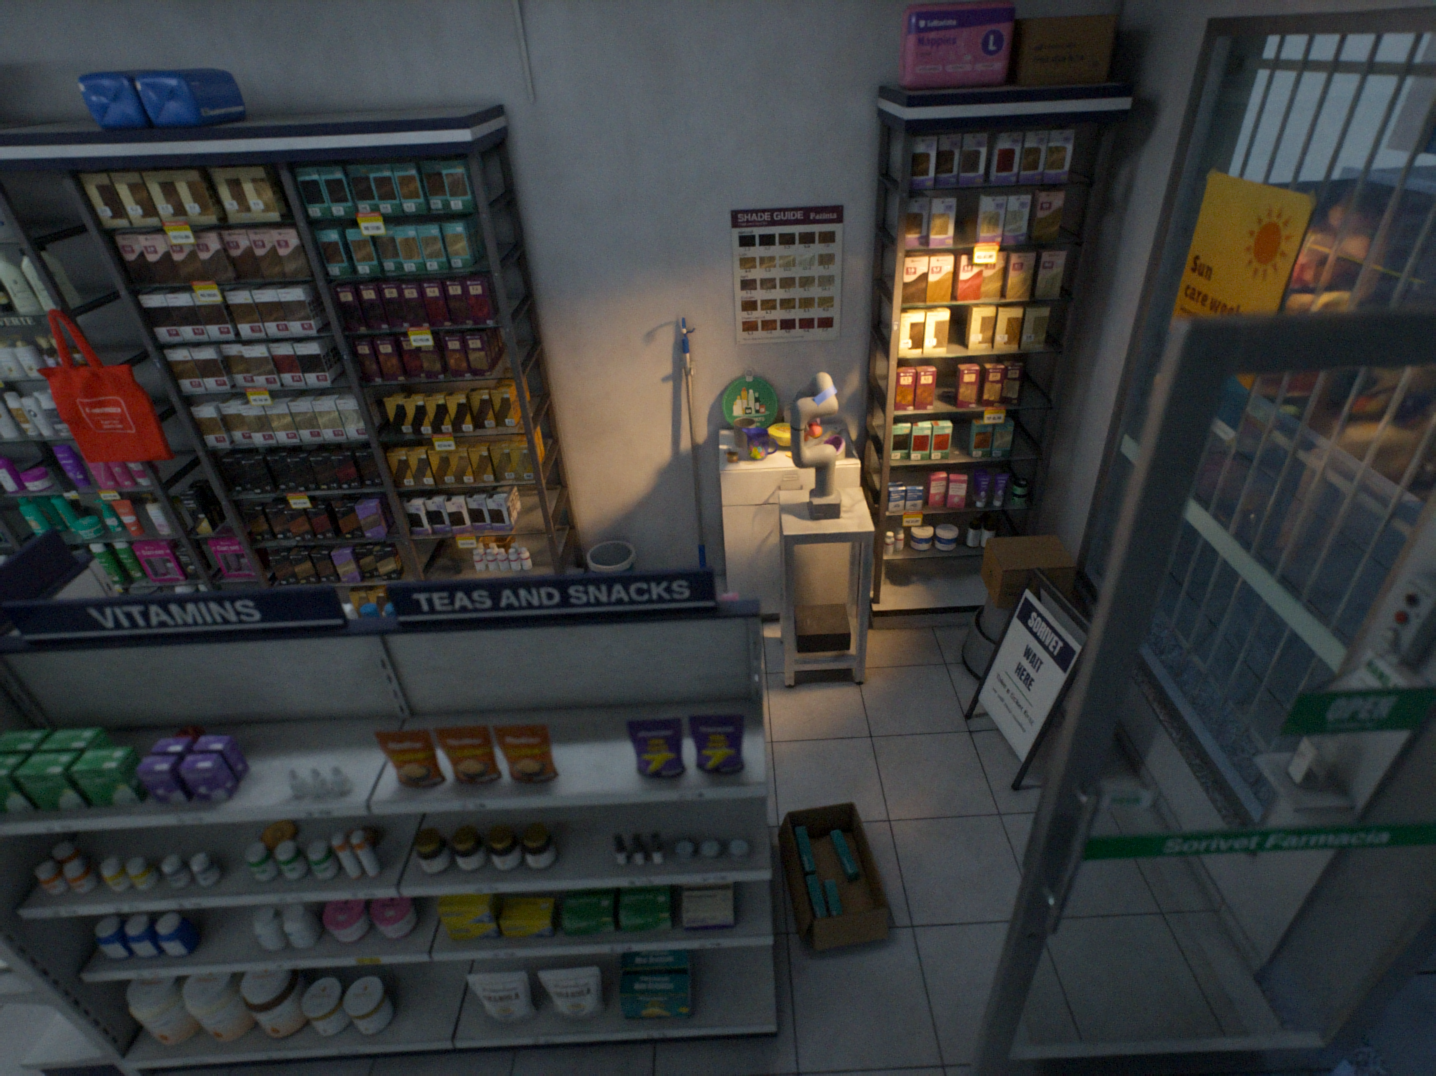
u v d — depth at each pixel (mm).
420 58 2828
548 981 2076
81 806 1737
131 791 1723
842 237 3212
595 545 3948
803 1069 2165
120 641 1783
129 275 3191
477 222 3131
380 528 3419
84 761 1700
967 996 2309
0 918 1813
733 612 1783
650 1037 2141
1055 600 2727
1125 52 2800
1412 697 1373
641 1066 2188
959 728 3191
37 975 1898
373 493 3442
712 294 3332
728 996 2194
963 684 3402
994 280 2930
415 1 2735
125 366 2972
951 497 3433
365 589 3679
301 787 1731
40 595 1950
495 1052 2234
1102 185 2697
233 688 1882
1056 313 3419
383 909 2013
